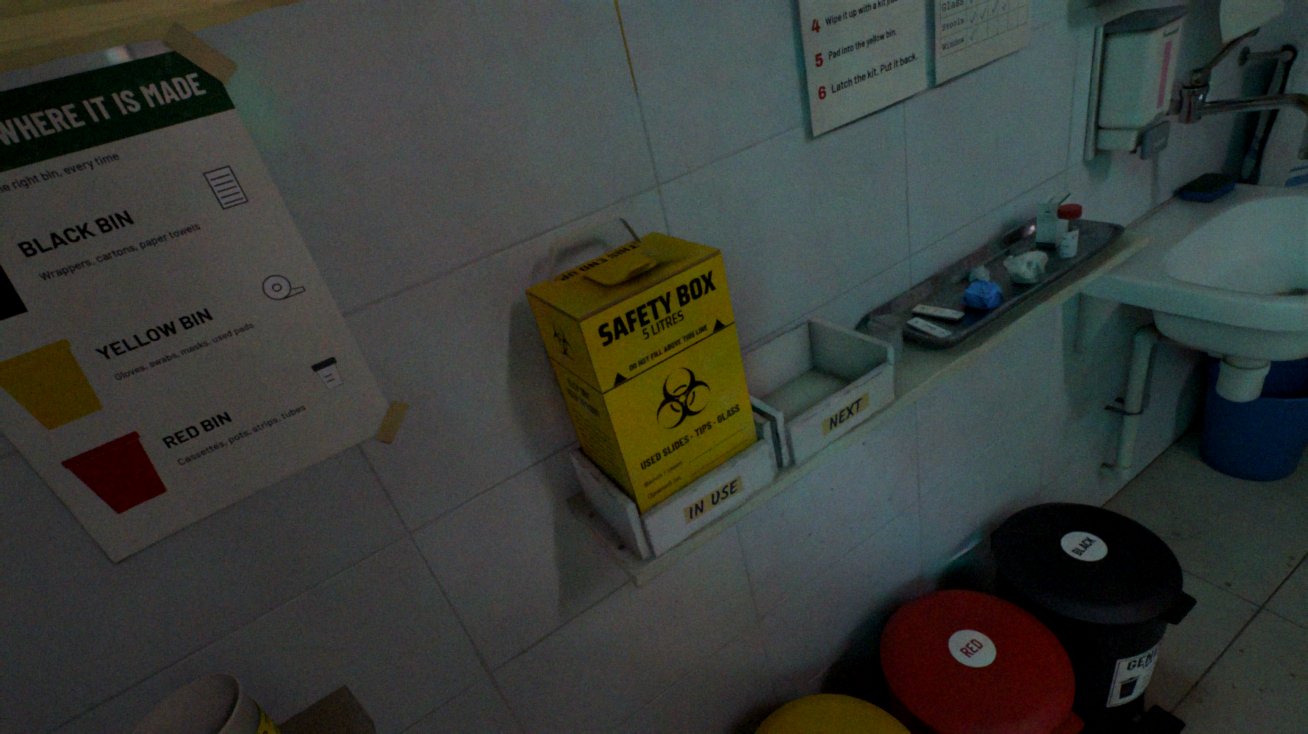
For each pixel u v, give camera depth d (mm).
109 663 605
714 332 654
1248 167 1430
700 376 663
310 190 566
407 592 743
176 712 623
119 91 481
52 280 496
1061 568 1169
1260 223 1321
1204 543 1595
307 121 549
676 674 1045
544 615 861
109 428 544
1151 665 1186
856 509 1157
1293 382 1701
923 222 999
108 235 504
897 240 982
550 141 661
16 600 552
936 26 864
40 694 584
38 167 471
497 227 661
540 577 837
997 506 1437
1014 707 995
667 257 642
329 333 609
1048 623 1160
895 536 1256
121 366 535
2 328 490
